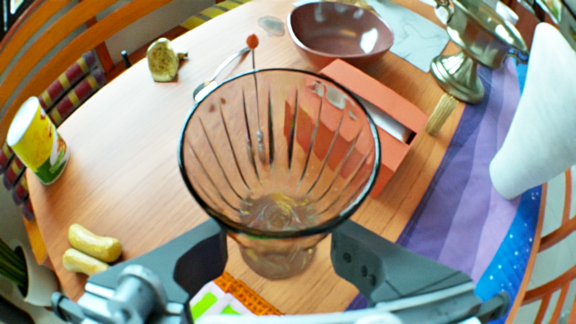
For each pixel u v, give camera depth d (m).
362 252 0.117
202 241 0.121
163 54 0.357
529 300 0.324
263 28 0.443
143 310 0.059
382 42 0.376
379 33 0.384
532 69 0.168
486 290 0.216
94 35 0.690
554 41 0.102
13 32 0.313
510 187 0.258
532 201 0.274
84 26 0.662
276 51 0.406
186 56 0.391
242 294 0.222
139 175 0.286
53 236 0.233
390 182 0.291
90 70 0.599
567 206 0.358
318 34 0.413
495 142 0.329
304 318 0.055
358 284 0.120
